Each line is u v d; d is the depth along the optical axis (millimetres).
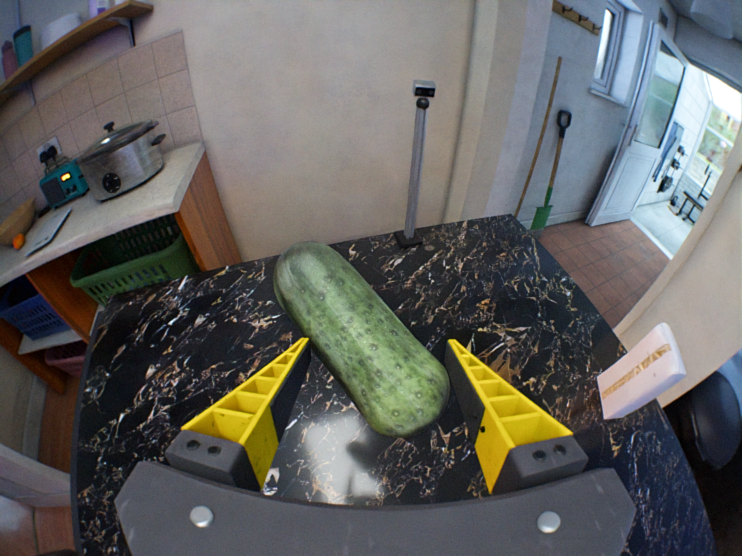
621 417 391
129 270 749
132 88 637
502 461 71
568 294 631
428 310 599
